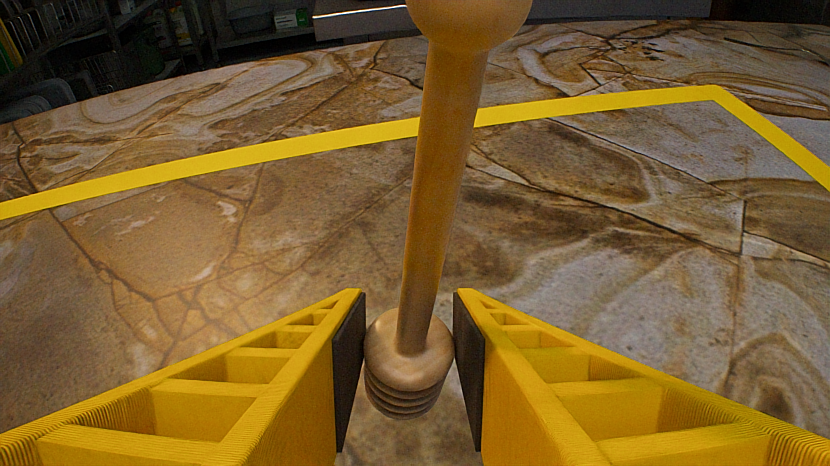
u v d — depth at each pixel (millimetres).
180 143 392
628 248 251
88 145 415
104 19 1987
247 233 285
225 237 284
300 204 304
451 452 172
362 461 171
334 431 73
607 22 588
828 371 175
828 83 432
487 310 91
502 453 57
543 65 466
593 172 310
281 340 74
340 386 74
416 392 104
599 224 268
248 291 246
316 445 58
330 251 267
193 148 381
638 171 308
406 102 414
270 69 517
